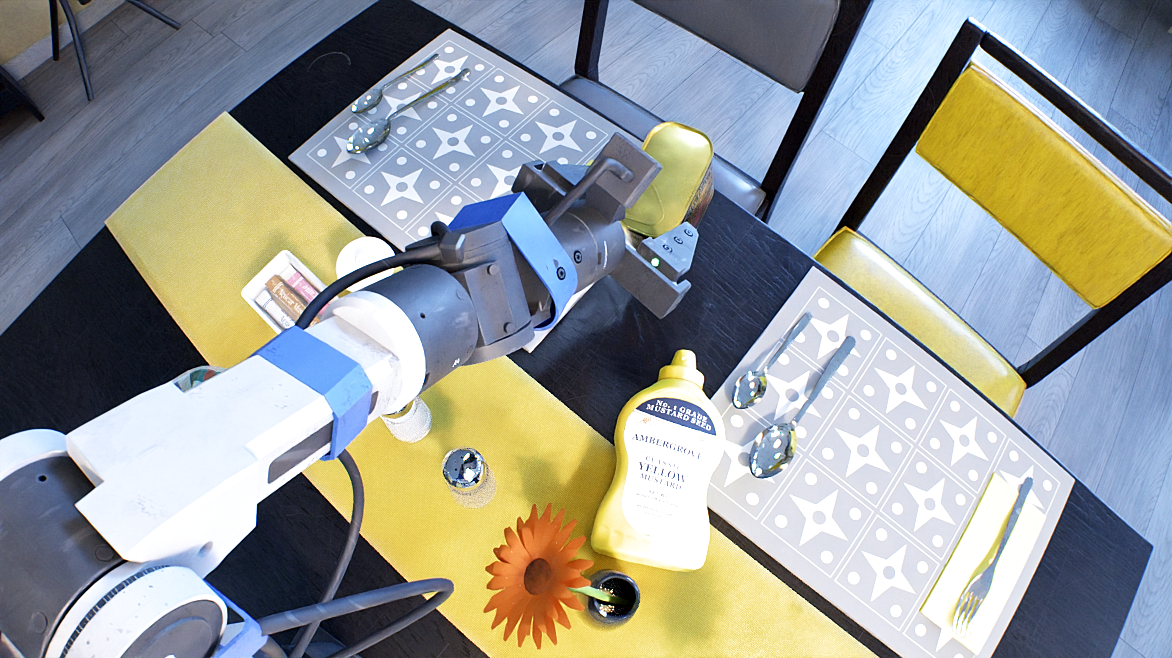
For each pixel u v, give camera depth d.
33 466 0.173
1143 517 1.297
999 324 1.498
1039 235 0.808
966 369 0.950
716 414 0.570
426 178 0.712
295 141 0.740
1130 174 1.737
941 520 0.574
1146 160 0.637
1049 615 0.537
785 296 0.669
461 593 0.550
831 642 0.535
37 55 1.826
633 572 0.560
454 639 0.535
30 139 1.709
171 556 0.180
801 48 0.866
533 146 0.731
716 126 1.706
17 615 0.148
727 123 1.712
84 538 0.164
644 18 1.872
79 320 0.643
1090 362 1.462
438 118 0.746
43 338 0.633
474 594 0.550
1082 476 1.341
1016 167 0.778
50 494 0.169
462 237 0.342
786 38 0.870
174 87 1.772
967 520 0.574
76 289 0.659
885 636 0.532
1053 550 0.563
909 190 1.648
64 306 0.650
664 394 0.570
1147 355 1.475
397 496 0.581
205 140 0.741
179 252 0.677
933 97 0.820
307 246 0.681
